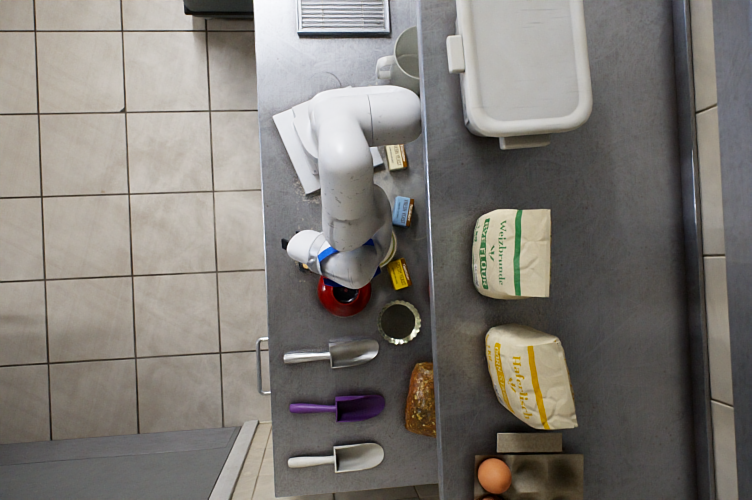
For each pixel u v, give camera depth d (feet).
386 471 4.461
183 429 7.149
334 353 4.426
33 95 7.021
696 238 2.708
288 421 4.386
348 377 4.442
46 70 7.044
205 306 7.203
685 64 2.730
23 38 7.019
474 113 2.346
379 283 4.480
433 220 2.666
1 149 6.971
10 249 6.963
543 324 2.716
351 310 4.252
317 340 4.420
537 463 2.653
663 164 2.796
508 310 2.699
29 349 6.967
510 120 2.373
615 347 2.753
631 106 2.783
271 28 4.422
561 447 2.636
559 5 2.404
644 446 2.761
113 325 7.079
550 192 2.731
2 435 6.917
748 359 1.082
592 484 2.729
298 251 3.408
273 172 4.405
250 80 7.311
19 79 7.007
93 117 7.094
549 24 2.398
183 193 7.199
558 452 2.714
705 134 2.673
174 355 7.158
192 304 7.186
